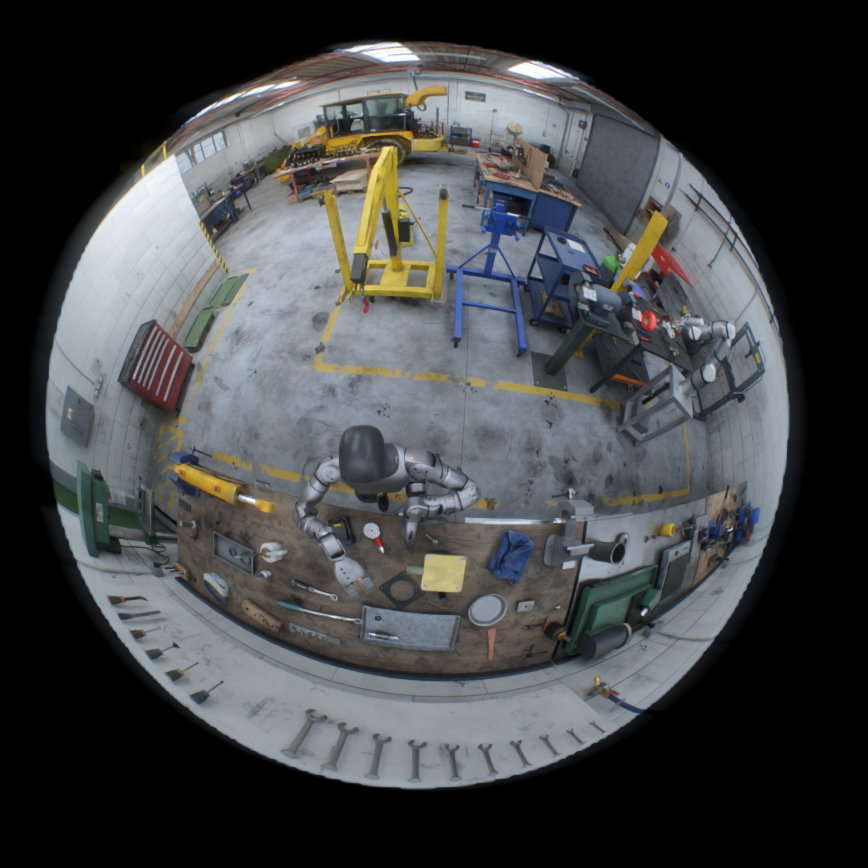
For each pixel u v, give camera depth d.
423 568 0.741
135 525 1.044
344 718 0.294
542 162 1.624
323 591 0.815
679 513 0.832
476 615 0.772
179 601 0.531
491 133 4.728
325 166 2.747
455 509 0.771
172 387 1.823
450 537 0.897
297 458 1.896
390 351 2.189
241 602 0.752
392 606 0.802
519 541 0.853
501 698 0.433
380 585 0.833
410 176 3.740
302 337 2.263
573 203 2.126
